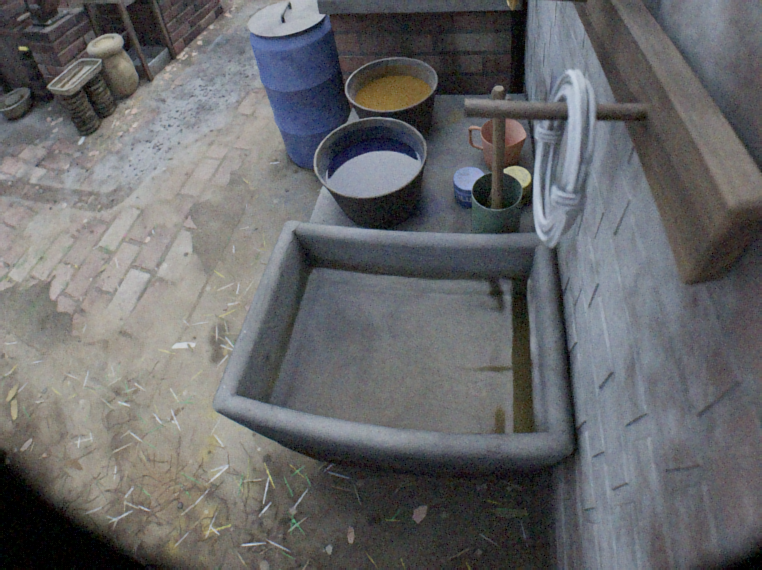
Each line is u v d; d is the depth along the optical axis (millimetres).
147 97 2260
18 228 1236
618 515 213
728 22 213
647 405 239
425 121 1213
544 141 335
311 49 1537
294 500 581
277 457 683
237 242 1375
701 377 176
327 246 790
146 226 1393
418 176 915
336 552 474
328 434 412
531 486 616
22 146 1743
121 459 577
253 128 2026
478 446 397
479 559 464
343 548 484
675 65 258
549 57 929
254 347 545
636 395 261
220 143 1911
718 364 164
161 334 973
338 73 1706
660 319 254
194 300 1117
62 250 1195
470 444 400
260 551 451
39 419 593
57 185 1522
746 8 194
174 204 1521
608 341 368
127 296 1079
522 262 763
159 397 775
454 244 756
